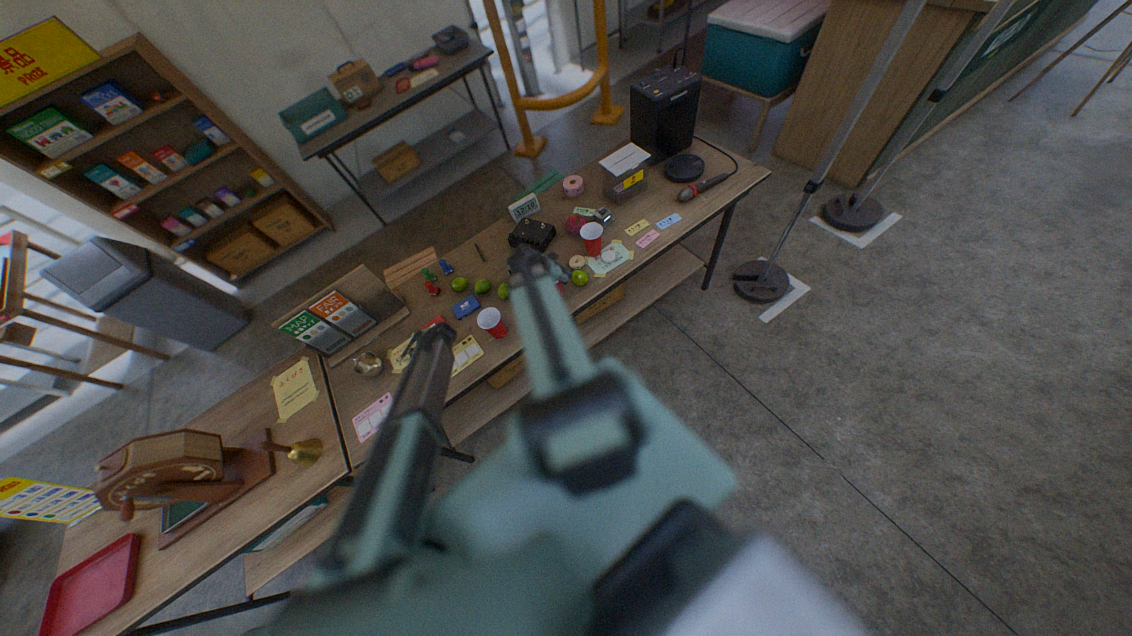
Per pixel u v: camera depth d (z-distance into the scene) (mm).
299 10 2217
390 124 2925
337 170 2299
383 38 2527
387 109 2199
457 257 1373
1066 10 1797
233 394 1277
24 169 1780
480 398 1590
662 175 1344
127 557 1039
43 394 2485
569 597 355
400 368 1165
